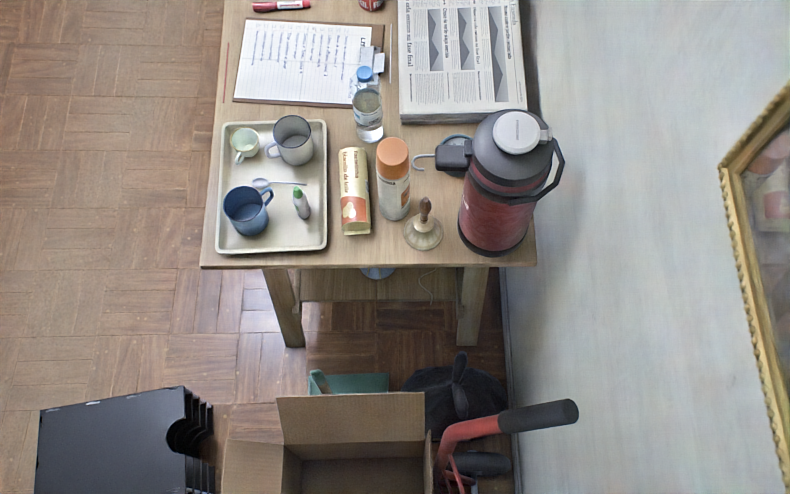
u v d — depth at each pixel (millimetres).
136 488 1743
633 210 970
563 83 1388
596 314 1158
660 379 881
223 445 2061
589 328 1203
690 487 804
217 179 1553
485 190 1221
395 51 1673
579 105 1262
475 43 1628
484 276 1832
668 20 853
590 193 1187
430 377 1830
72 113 2495
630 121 984
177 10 2656
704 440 762
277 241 1490
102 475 1756
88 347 2180
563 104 1386
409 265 1477
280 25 1699
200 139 2450
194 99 2512
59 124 2479
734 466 698
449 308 2201
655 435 905
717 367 726
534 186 1213
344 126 1599
